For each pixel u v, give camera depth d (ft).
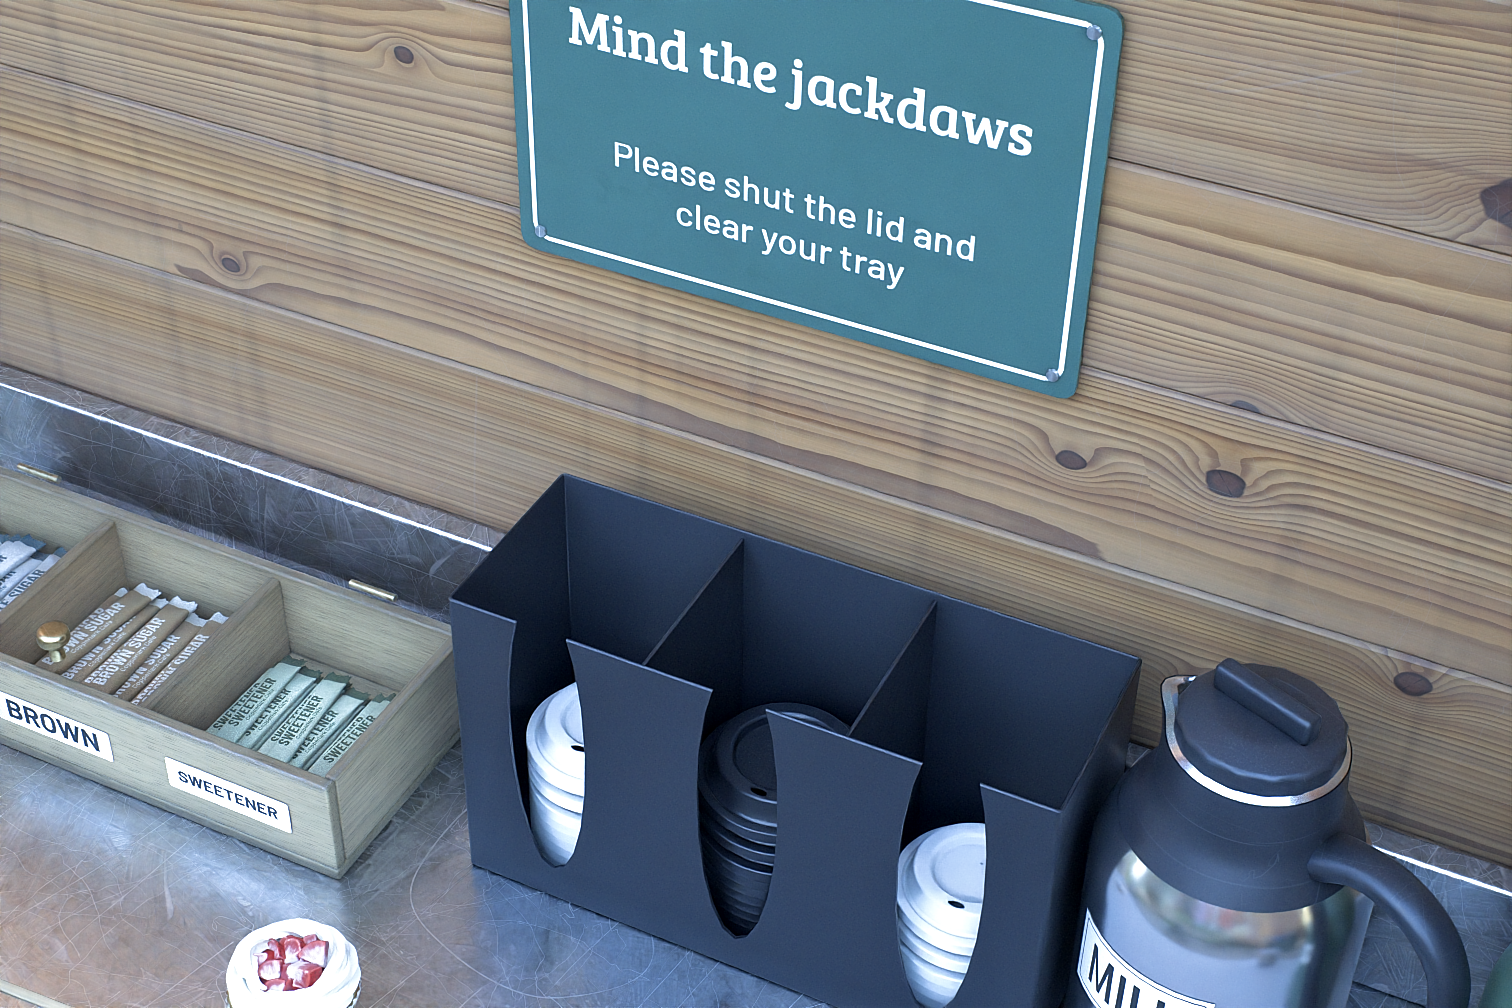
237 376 4.397
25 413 4.644
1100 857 3.396
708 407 3.893
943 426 3.686
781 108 3.450
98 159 4.227
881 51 3.315
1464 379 3.218
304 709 4.217
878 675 3.863
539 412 4.083
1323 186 3.147
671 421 3.950
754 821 3.729
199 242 4.231
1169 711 3.319
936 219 3.438
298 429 4.404
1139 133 3.228
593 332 3.914
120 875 4.019
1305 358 3.314
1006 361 3.528
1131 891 3.323
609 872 3.884
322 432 4.378
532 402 4.076
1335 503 3.432
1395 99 3.029
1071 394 3.508
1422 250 3.135
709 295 3.721
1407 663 3.539
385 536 4.354
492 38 3.652
